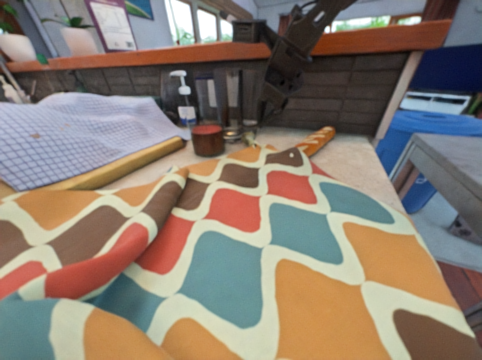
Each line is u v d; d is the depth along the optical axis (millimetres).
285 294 139
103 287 132
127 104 492
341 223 201
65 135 276
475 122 1079
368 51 347
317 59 407
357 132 455
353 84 406
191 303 135
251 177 292
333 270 154
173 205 224
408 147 425
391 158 1288
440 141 365
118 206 237
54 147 257
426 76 4124
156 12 2312
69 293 114
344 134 467
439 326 119
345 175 293
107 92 744
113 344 97
